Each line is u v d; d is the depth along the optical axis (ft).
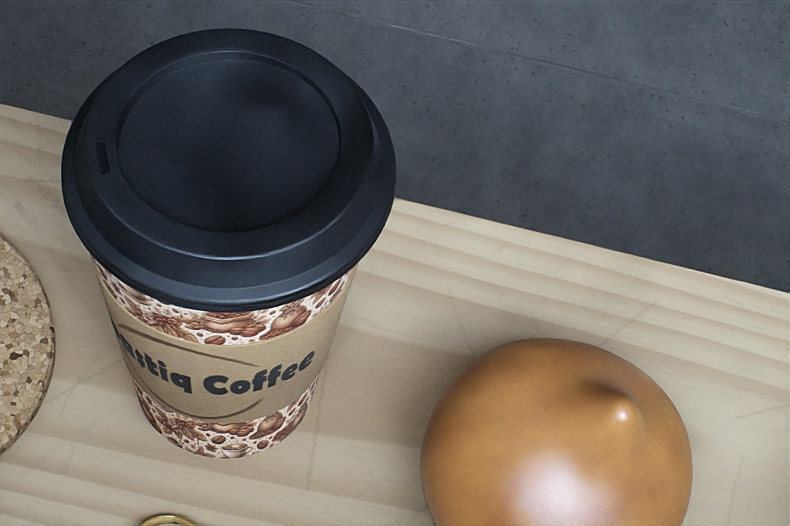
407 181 5.439
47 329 1.933
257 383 1.739
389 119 5.555
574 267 2.041
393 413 1.931
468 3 5.818
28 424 1.889
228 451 1.874
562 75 5.688
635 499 1.716
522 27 5.780
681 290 2.034
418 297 2.008
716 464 1.921
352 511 1.868
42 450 1.881
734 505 1.897
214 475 1.879
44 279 1.990
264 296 1.575
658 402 1.774
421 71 5.660
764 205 5.476
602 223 5.404
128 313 1.672
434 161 5.483
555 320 2.003
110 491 1.862
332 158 1.624
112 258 1.585
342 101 1.651
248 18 5.730
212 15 5.728
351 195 1.598
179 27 5.695
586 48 5.752
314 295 1.638
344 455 1.901
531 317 2.003
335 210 1.588
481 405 1.737
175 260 1.563
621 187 5.477
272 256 1.563
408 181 5.439
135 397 1.921
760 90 5.710
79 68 5.588
